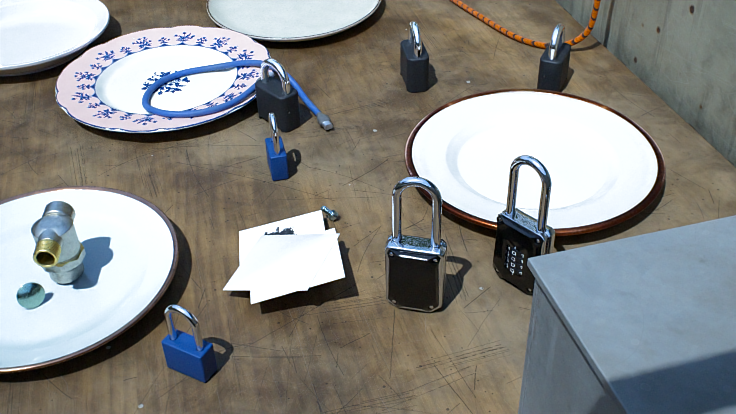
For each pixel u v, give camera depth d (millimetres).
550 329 486
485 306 754
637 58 1095
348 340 726
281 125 983
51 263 733
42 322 742
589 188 874
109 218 847
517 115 977
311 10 1233
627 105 1015
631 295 463
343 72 1097
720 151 960
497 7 1239
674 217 845
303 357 712
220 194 896
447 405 668
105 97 1046
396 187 683
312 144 966
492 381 686
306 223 830
